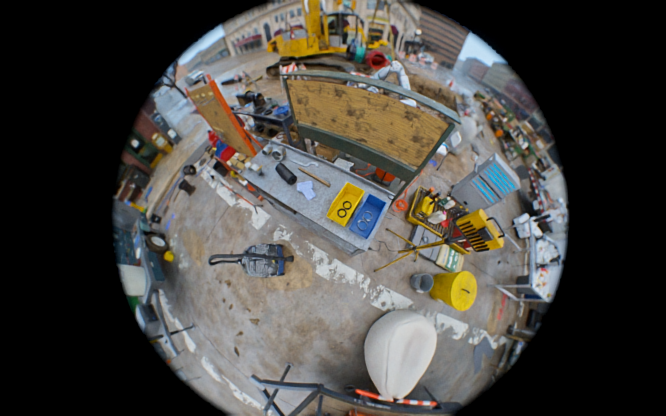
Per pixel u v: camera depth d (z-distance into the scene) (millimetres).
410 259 1683
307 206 953
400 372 750
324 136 1385
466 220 531
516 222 1753
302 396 920
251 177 1048
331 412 503
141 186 1968
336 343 1288
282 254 1596
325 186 1015
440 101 5761
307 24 2190
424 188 1929
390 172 1348
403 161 1164
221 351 1065
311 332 1335
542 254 784
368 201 946
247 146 1278
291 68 2628
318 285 1558
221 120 1014
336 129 1187
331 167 1084
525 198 2261
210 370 857
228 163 1613
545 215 1073
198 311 1253
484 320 1245
